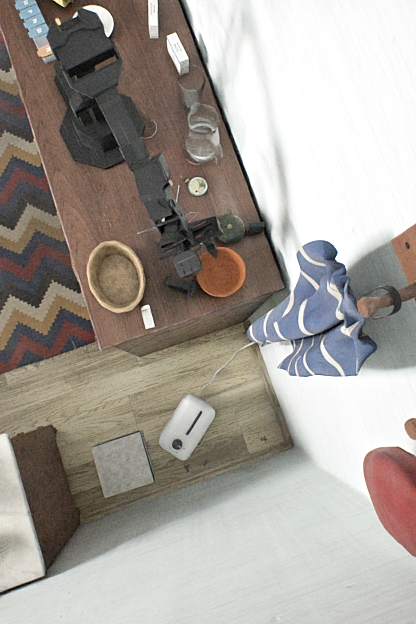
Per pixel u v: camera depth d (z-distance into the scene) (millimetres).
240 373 2060
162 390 2043
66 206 1264
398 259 617
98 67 1325
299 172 917
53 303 2083
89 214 1262
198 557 1147
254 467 1863
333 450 1358
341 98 668
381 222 673
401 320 710
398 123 558
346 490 1259
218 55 1195
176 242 1037
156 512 1701
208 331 1944
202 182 1273
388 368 810
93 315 1223
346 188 744
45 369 2046
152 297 1232
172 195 1274
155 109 1310
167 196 984
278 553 1017
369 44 562
